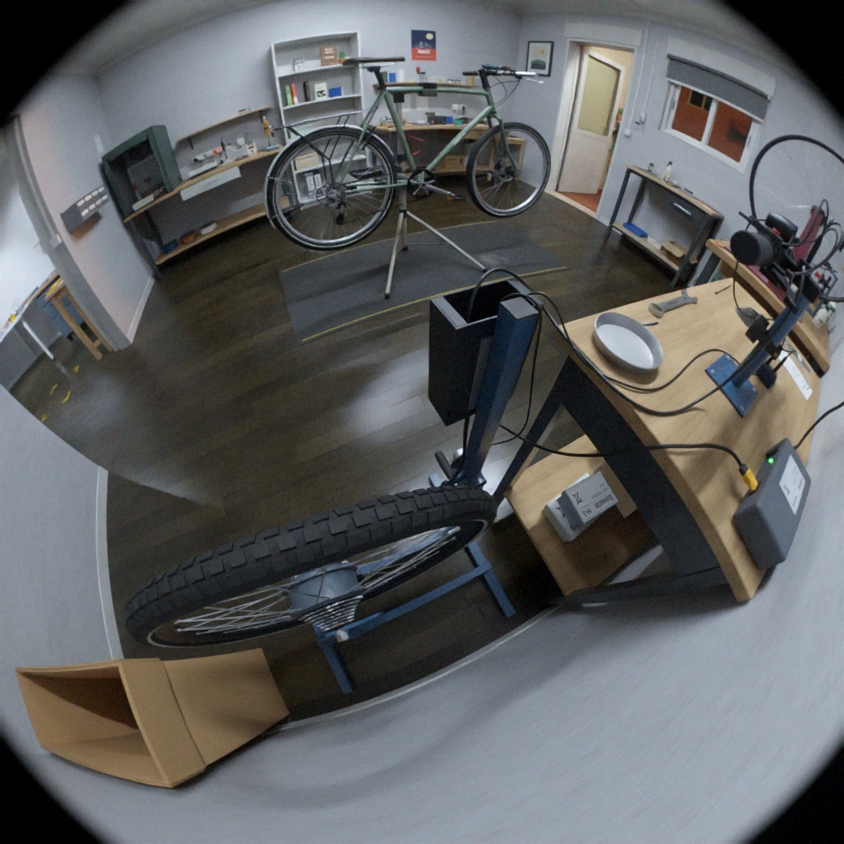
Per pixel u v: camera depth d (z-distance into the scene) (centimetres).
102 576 79.7
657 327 40.9
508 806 14.0
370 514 25.3
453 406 46.3
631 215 217.3
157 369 146.2
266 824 14.0
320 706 71.6
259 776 29.7
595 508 69.3
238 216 234.3
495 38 156.9
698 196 146.7
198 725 34.6
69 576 60.1
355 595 45.6
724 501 25.7
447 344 36.7
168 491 107.7
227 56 96.4
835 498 14.8
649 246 198.9
